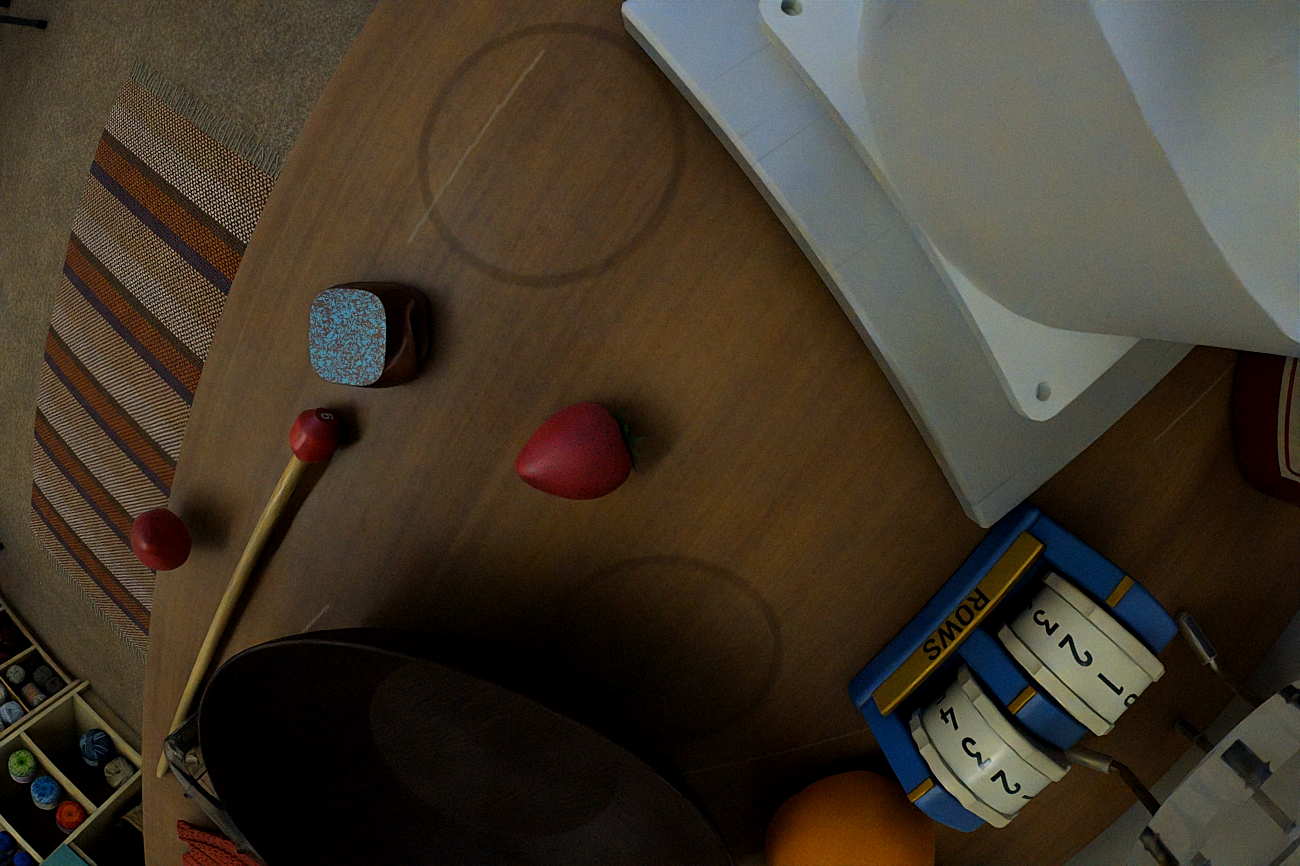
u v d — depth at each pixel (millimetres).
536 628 155
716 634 152
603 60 121
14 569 1181
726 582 148
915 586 147
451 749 166
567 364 138
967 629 125
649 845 153
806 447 139
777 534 145
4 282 945
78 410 1005
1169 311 62
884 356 122
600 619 153
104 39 794
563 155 126
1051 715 99
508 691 100
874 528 143
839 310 131
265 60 817
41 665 1180
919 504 141
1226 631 147
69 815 892
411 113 125
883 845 122
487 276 134
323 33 806
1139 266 58
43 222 902
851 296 119
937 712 121
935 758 111
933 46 70
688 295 133
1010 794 98
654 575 149
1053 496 139
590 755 163
